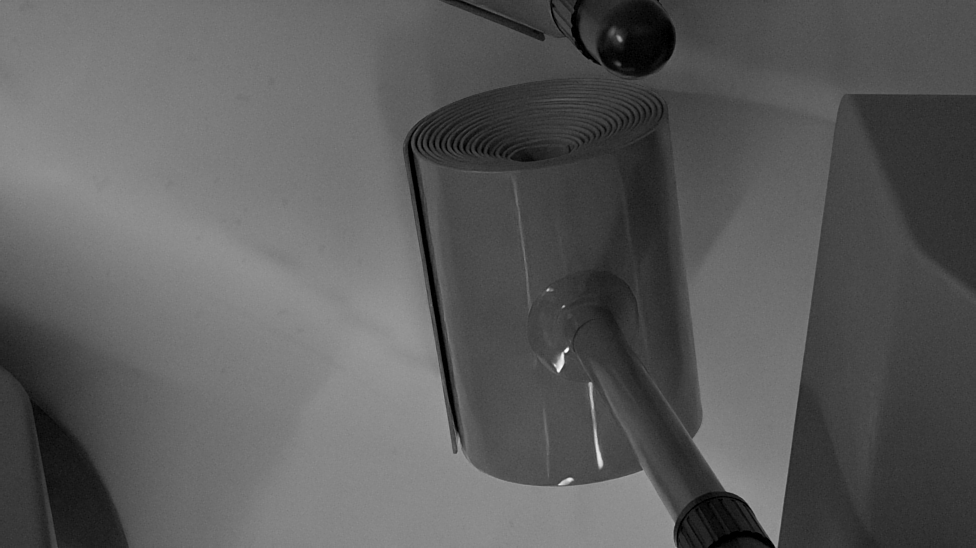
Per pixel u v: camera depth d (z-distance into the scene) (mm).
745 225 284
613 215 244
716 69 275
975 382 119
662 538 299
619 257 246
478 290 250
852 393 141
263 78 262
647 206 247
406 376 281
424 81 267
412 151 253
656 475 210
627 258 247
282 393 278
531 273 245
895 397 129
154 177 263
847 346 143
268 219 269
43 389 270
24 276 264
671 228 253
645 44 165
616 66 166
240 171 266
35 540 101
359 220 271
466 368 257
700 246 284
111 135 260
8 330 266
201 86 261
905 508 131
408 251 275
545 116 263
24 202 261
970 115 140
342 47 263
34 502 104
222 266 269
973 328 118
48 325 267
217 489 280
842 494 145
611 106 260
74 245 264
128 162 262
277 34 260
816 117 281
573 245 244
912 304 124
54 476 261
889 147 135
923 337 124
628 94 261
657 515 297
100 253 265
